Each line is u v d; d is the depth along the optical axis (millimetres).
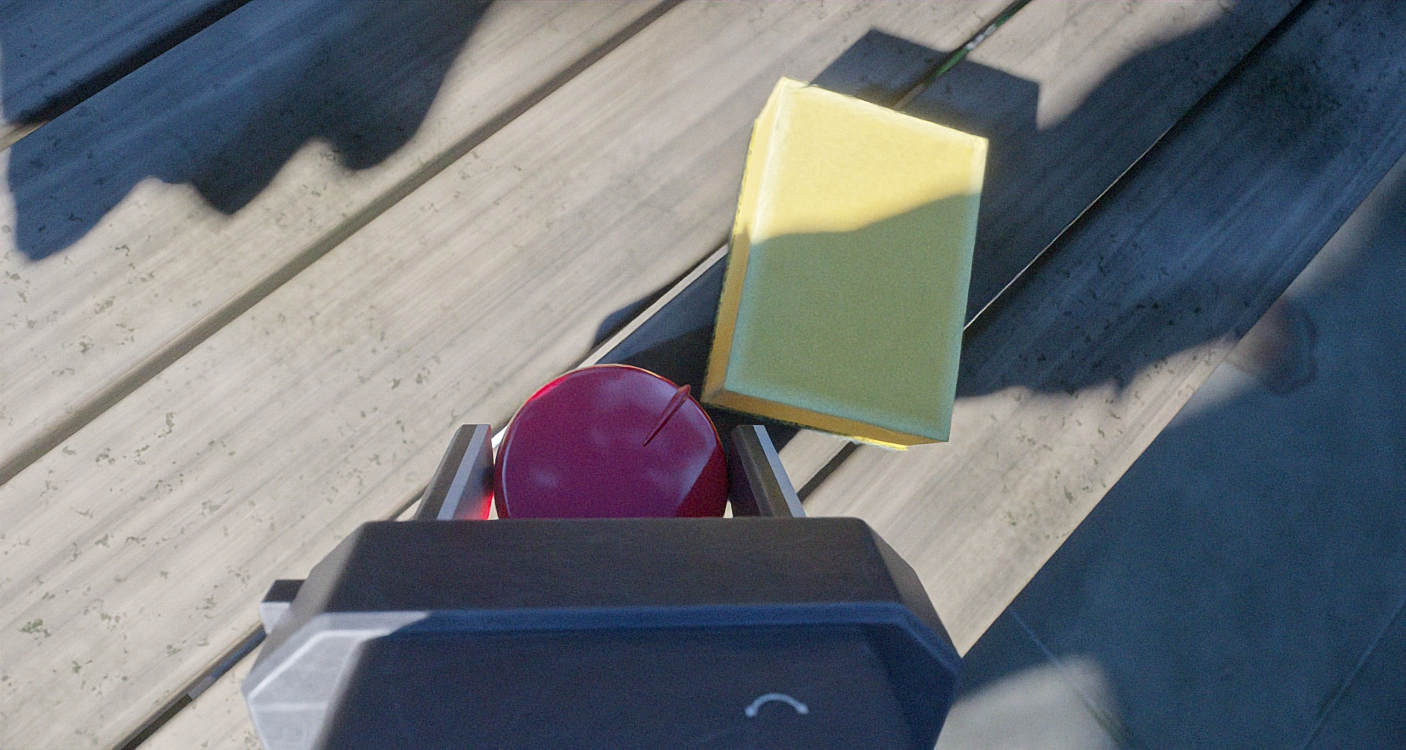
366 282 214
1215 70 286
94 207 203
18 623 186
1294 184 285
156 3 213
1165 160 275
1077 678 1060
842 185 207
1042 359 253
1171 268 269
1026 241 258
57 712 185
